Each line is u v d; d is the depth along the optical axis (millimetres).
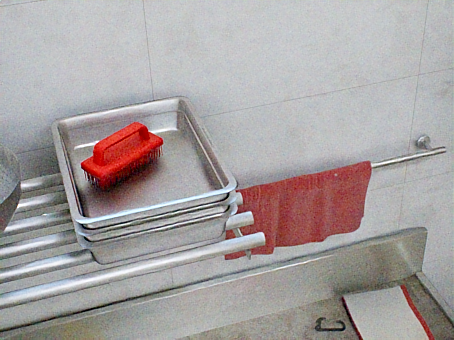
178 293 1767
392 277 1983
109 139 1305
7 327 1699
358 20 1537
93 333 1750
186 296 1779
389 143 1755
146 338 1816
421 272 1997
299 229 1711
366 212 1860
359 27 1547
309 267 1859
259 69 1527
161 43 1425
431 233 1983
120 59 1417
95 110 1461
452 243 2034
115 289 1739
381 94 1665
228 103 1550
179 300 1779
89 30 1365
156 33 1410
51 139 1466
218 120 1566
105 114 1403
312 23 1506
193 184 1318
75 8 1334
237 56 1494
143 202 1280
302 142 1670
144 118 1431
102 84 1434
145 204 1276
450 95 1732
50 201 1387
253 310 1882
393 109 1701
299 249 1858
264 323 1883
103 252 1202
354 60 1590
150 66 1445
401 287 1954
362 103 1662
